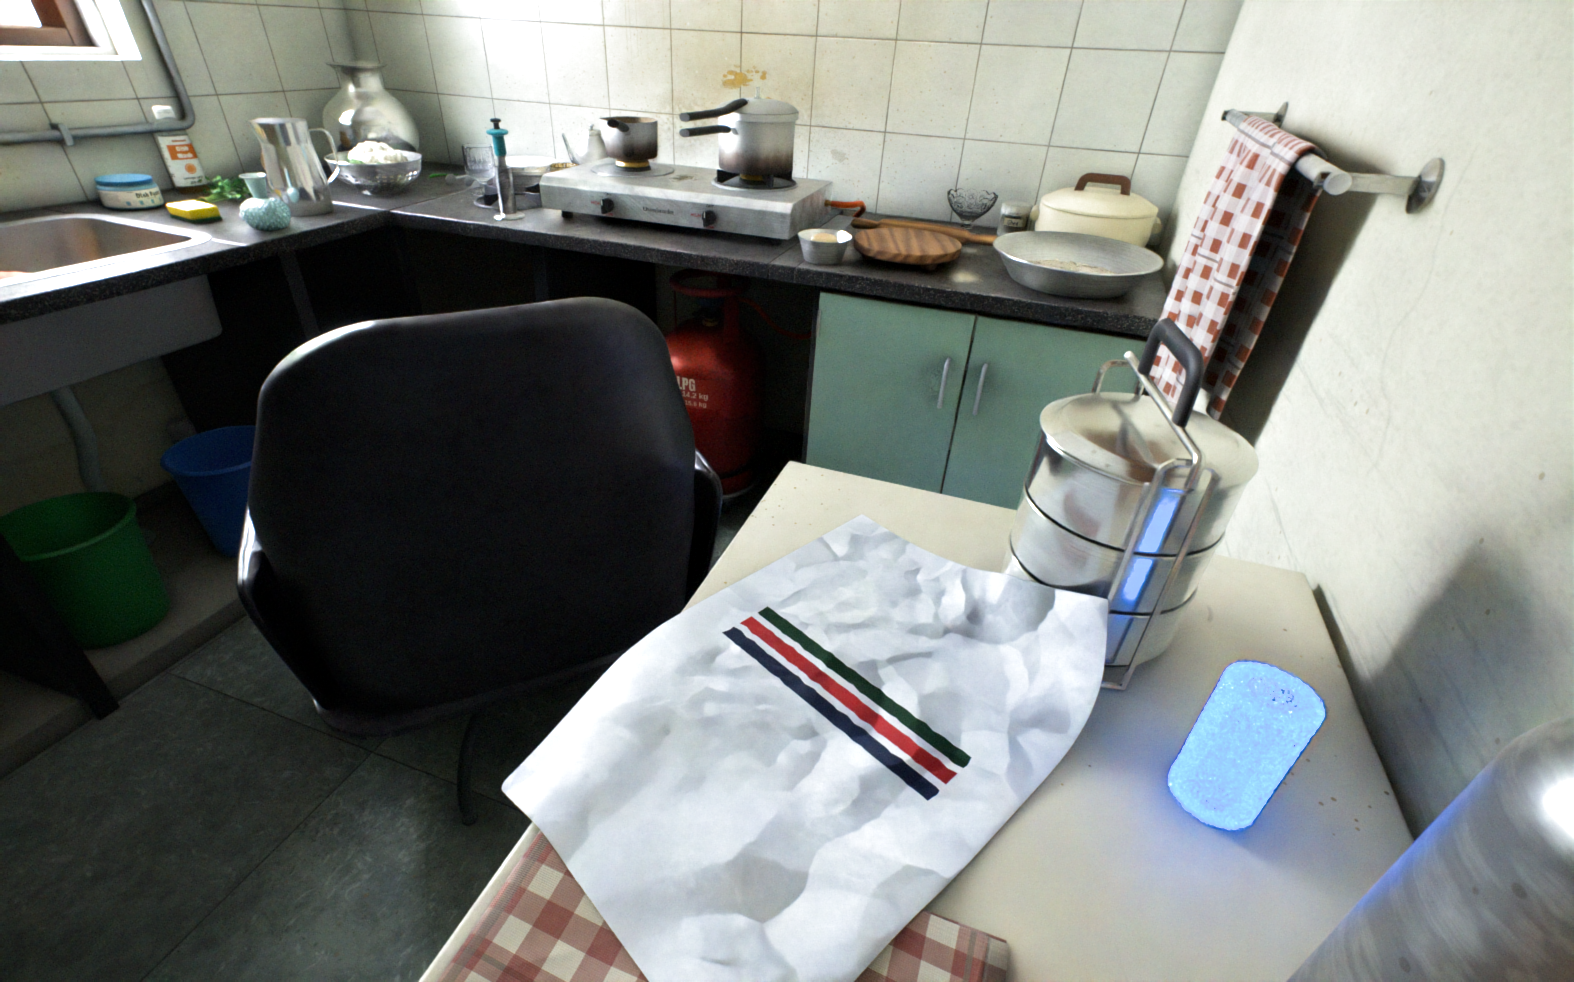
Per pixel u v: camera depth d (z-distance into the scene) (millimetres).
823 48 1842
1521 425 413
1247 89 1284
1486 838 189
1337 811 410
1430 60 636
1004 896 362
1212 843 391
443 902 1232
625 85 2061
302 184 1709
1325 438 641
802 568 570
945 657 496
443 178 2191
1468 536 431
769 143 1658
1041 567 474
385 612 1053
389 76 2305
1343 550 564
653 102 2058
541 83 2144
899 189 1948
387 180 1927
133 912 1209
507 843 1322
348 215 1775
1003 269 1587
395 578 1018
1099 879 371
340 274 2046
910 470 1707
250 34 2018
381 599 1035
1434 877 203
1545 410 398
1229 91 1433
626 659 491
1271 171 719
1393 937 213
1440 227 547
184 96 1881
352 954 1162
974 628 520
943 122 1833
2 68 1593
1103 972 335
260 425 879
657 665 480
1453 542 442
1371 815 409
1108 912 358
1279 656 510
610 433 1009
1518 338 433
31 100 1644
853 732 441
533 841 370
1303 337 747
